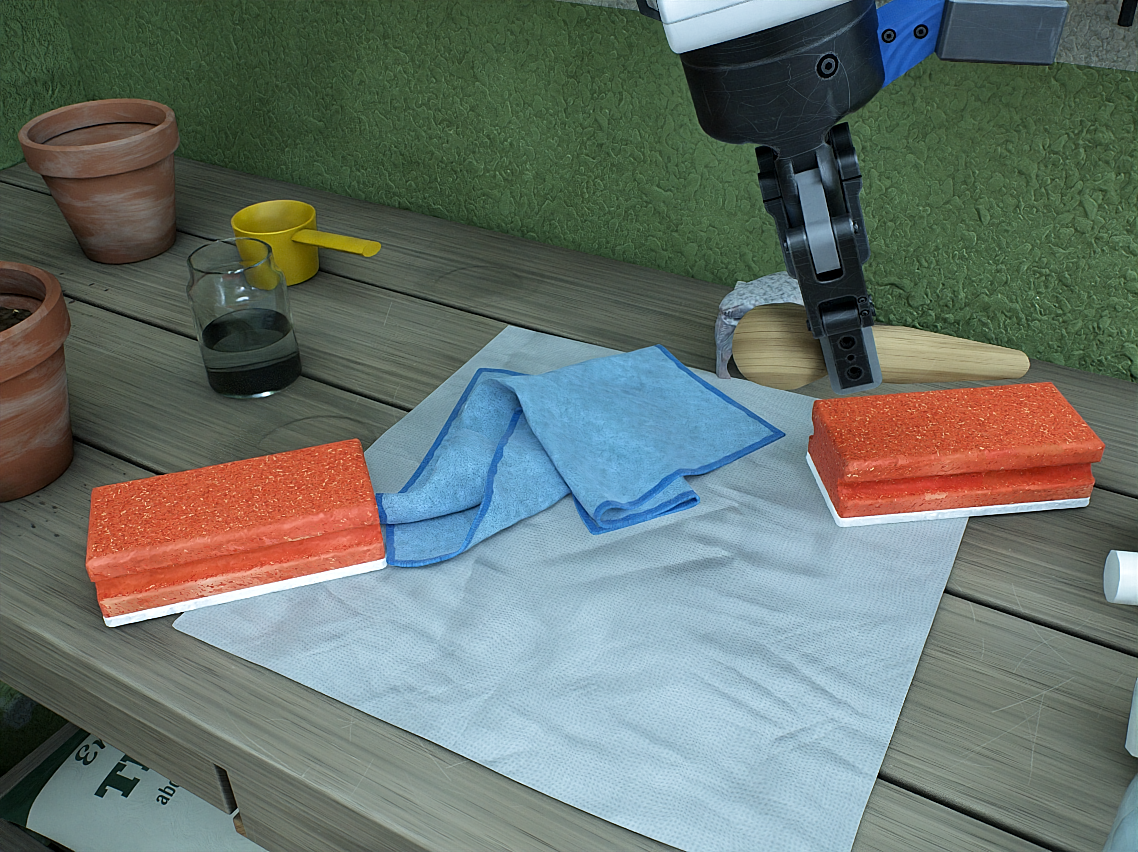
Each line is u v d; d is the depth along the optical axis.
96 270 0.954
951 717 0.528
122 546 0.575
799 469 0.690
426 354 0.821
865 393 0.761
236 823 0.671
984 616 0.583
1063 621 0.578
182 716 0.546
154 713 0.562
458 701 0.542
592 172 0.928
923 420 0.649
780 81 0.403
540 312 0.869
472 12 0.911
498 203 0.998
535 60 0.902
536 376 0.719
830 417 0.654
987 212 0.772
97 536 0.582
